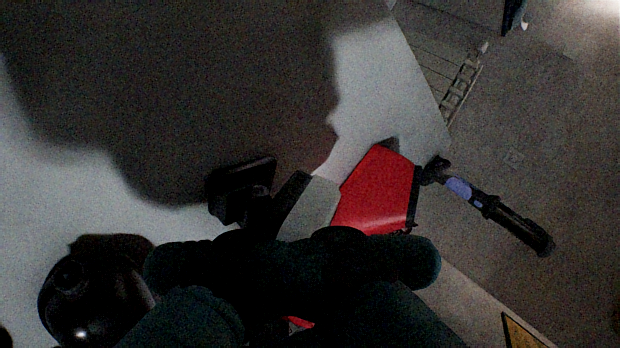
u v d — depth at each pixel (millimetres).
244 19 96
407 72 235
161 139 100
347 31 144
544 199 1045
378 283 53
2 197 60
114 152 87
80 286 79
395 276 56
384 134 279
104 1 58
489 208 526
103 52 66
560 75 990
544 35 1016
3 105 51
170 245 71
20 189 65
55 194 76
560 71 988
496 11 973
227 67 104
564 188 994
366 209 254
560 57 983
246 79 115
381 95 222
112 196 96
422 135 407
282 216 111
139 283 105
